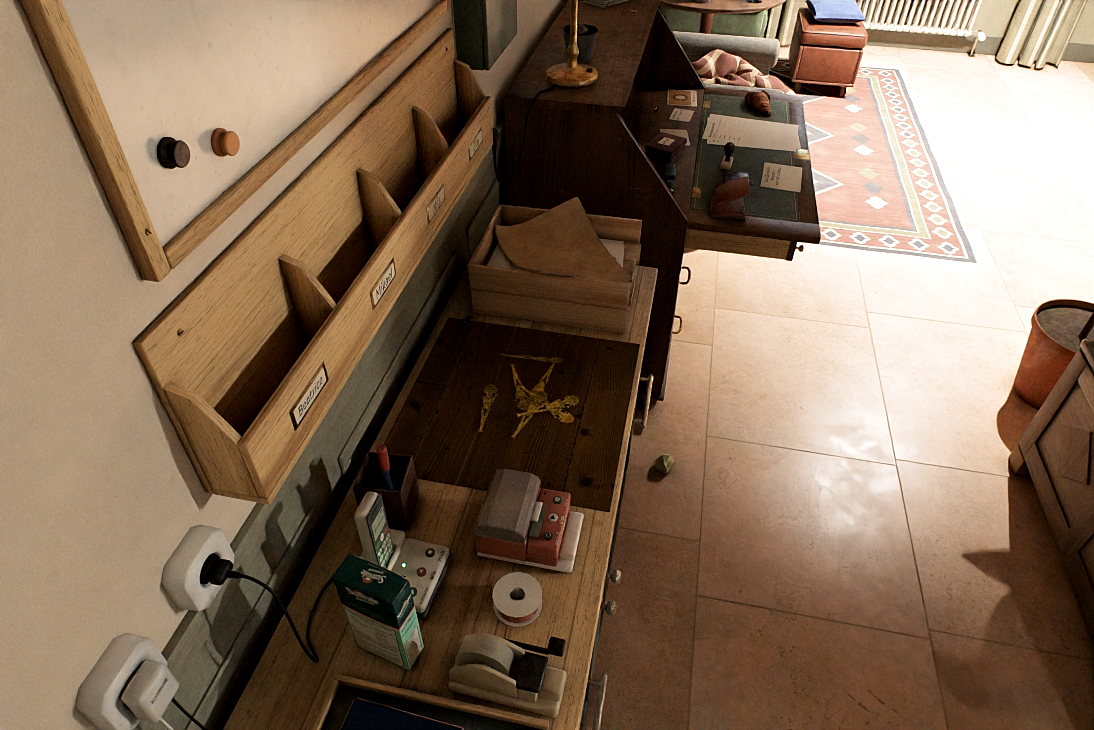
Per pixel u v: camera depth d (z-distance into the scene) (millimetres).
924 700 1749
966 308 2935
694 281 3056
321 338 912
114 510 713
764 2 3572
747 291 3006
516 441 1291
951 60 5133
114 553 721
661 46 2599
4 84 534
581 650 1003
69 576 667
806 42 4382
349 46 1025
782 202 2035
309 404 902
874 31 5284
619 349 1484
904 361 2685
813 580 1992
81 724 710
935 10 5042
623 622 1893
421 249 1225
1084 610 1829
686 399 2522
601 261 1570
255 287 879
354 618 939
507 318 1560
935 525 2134
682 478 2257
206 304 790
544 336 1513
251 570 990
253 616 1001
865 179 3751
